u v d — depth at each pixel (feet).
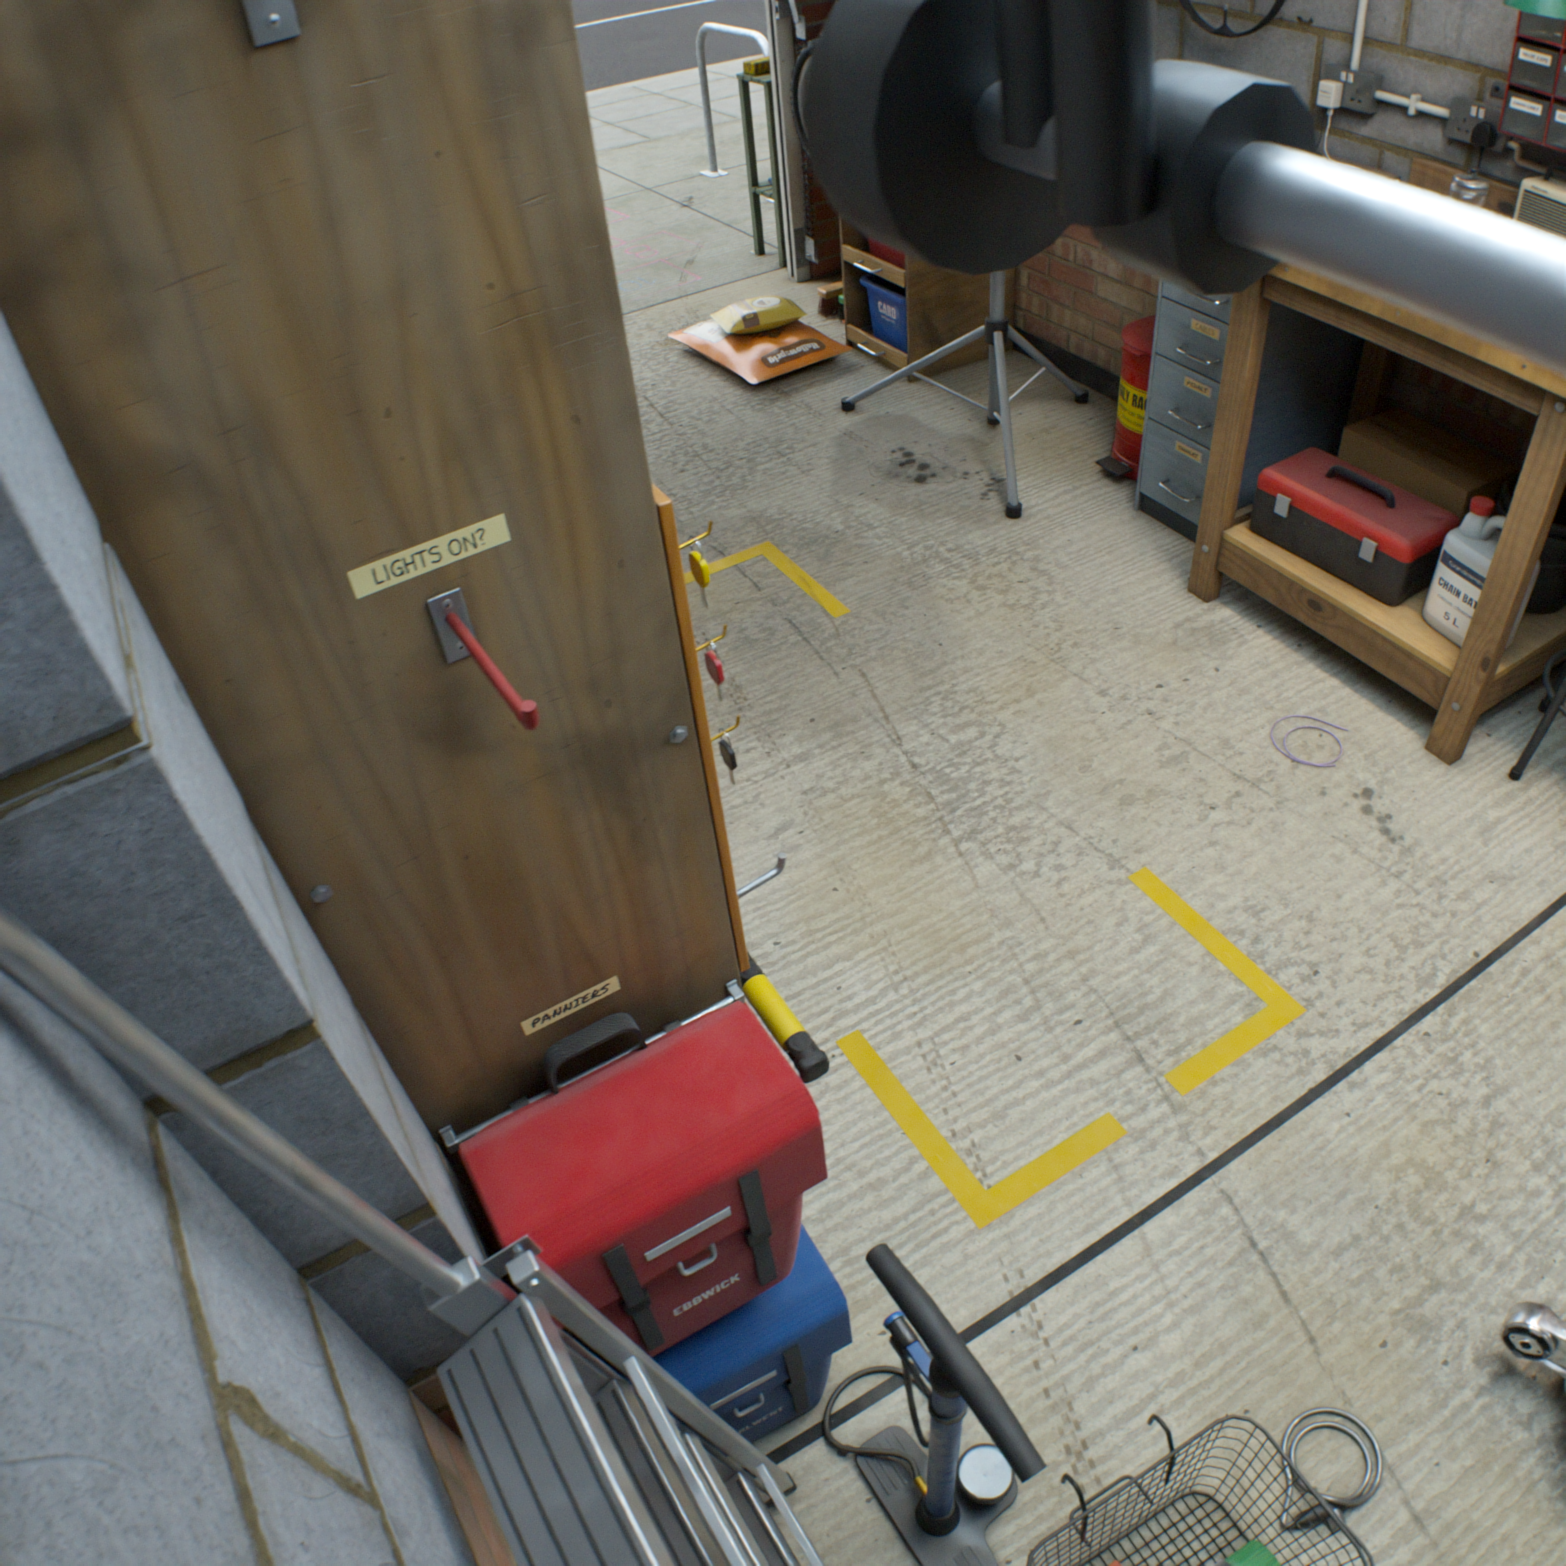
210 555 2.232
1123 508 10.488
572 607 2.763
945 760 8.281
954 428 11.838
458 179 2.059
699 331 13.441
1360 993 6.562
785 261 15.622
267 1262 2.309
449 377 2.281
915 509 10.745
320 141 1.895
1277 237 0.794
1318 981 6.654
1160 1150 5.997
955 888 7.425
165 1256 1.724
